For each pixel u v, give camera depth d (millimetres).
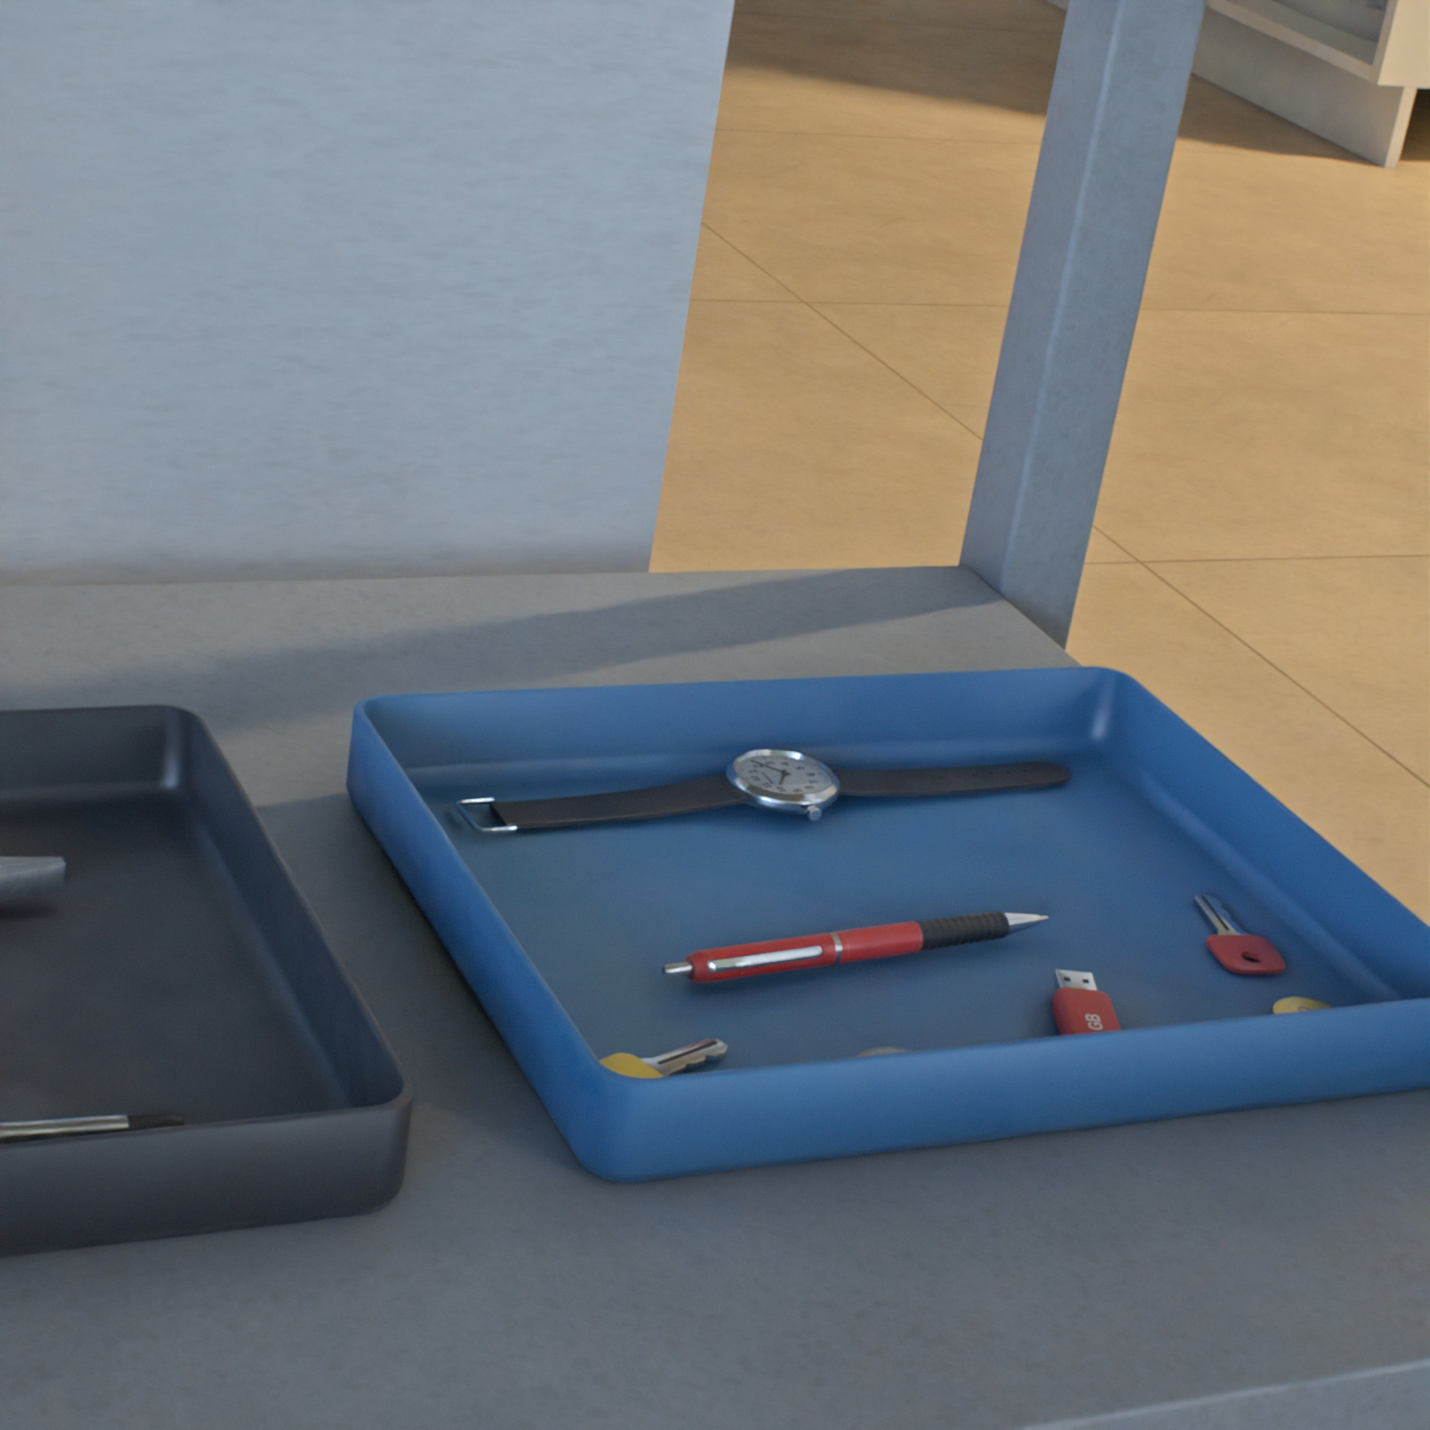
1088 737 1091
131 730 932
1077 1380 741
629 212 1225
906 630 1178
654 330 1254
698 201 1235
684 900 935
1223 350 2712
